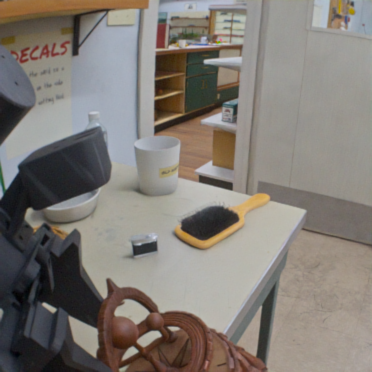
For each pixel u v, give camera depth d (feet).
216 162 8.605
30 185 0.462
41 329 0.432
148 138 2.560
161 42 11.269
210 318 1.523
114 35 2.686
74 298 0.745
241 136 6.876
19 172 0.457
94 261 1.761
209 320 1.511
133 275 1.711
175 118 13.031
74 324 1.345
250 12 5.731
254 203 2.449
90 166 0.495
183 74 12.521
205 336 0.858
